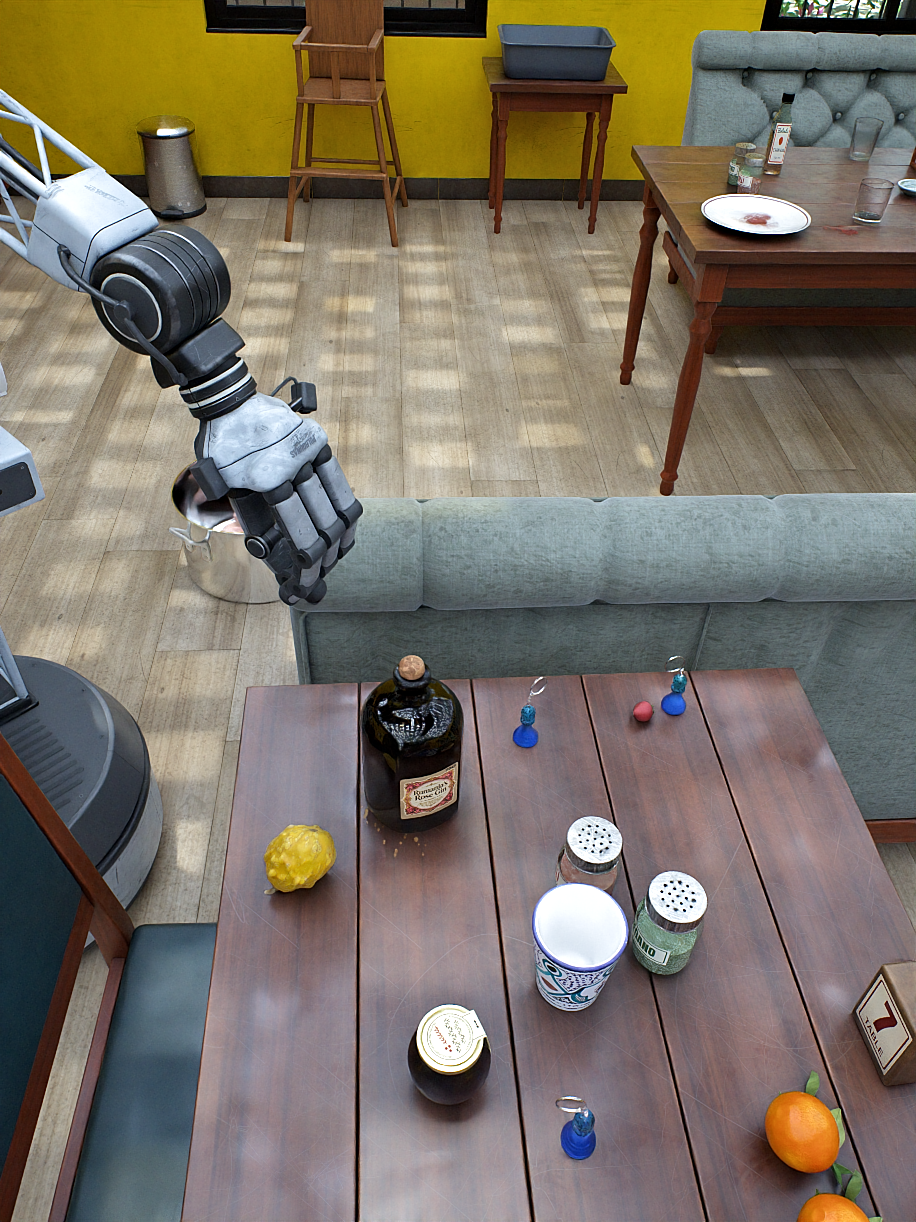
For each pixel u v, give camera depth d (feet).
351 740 3.665
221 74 13.633
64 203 2.296
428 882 3.218
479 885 3.215
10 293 12.056
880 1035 2.755
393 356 11.108
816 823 3.441
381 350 11.209
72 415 9.953
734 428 10.137
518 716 3.780
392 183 14.759
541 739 3.696
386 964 2.998
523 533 3.911
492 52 13.643
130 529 8.559
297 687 3.862
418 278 12.746
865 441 10.017
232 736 6.821
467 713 3.784
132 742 5.695
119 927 4.002
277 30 13.311
